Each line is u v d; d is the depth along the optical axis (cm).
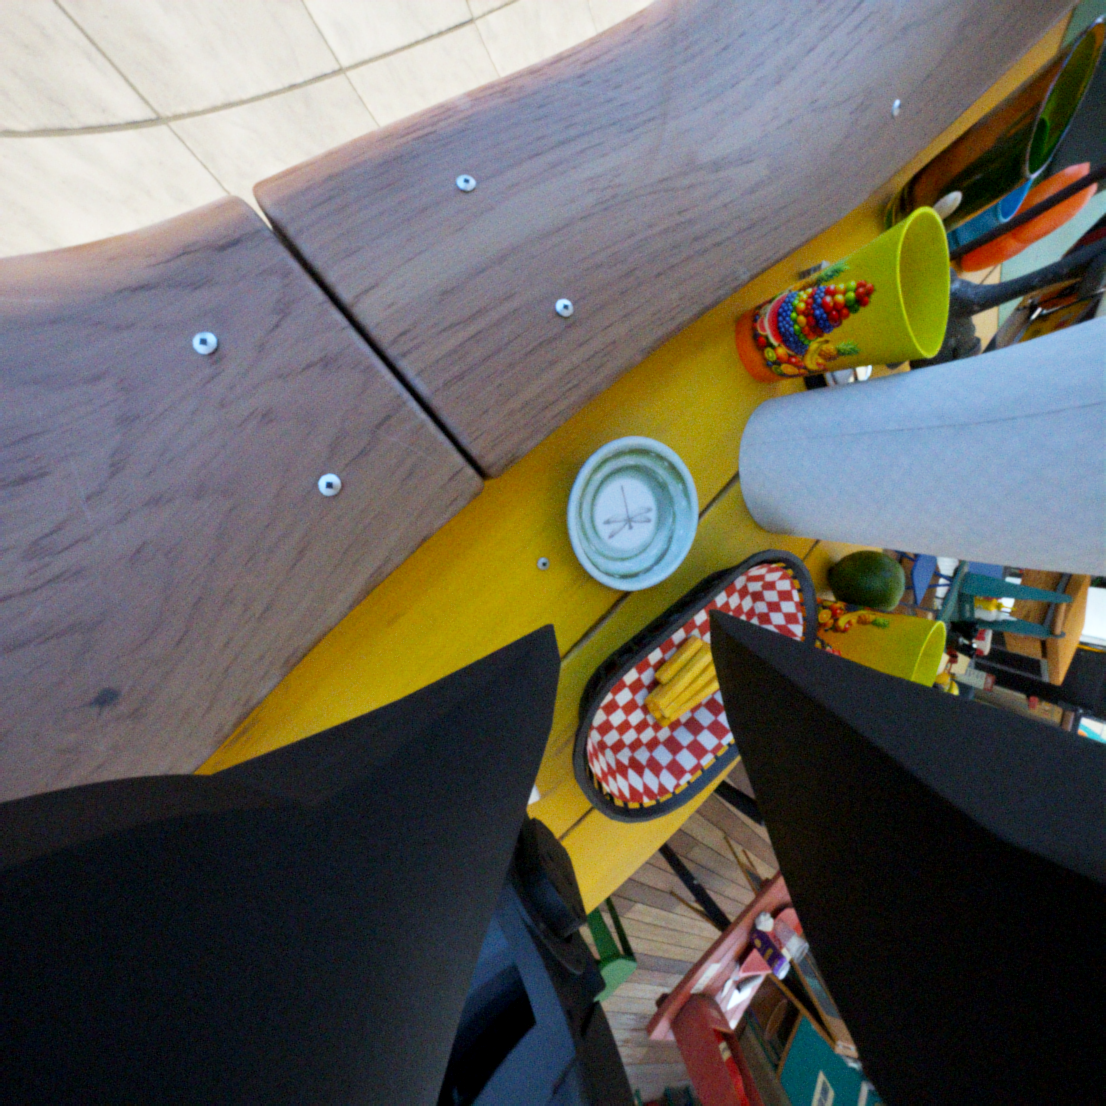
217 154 69.5
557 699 24.0
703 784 25.2
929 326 17.4
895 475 16.6
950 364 15.0
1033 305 306.6
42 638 9.5
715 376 25.2
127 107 65.1
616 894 171.9
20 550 9.0
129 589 10.2
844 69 20.1
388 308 12.5
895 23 21.3
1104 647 213.7
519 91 12.5
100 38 64.0
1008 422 11.8
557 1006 7.4
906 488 16.3
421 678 20.2
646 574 23.1
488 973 8.4
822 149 20.5
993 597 110.6
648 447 21.4
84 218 64.2
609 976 115.8
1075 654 222.4
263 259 10.3
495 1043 8.1
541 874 11.1
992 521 13.0
